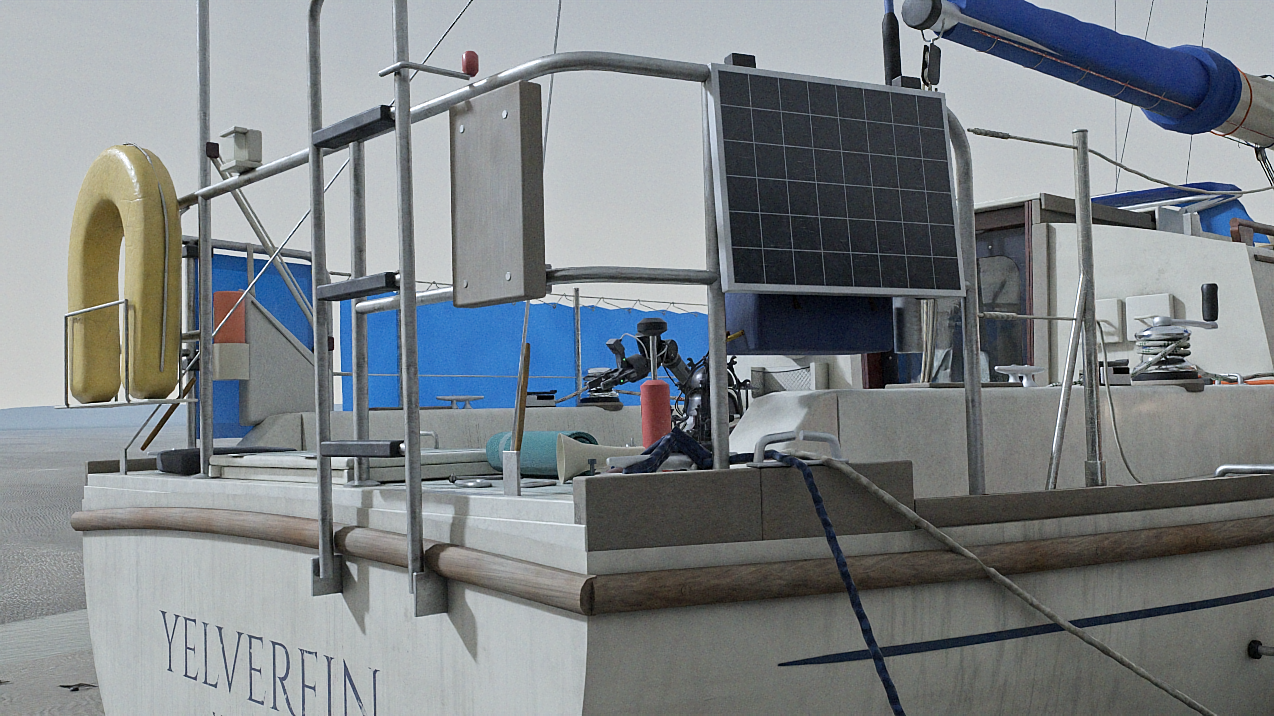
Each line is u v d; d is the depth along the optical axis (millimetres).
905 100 1787
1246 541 2026
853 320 1758
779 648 1567
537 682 1509
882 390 1862
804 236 1665
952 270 1781
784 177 1664
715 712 1532
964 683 1729
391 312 3606
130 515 2517
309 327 3350
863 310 1767
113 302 2425
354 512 1858
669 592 1464
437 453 2073
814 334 1724
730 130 1633
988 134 1875
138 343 2366
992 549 1723
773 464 1574
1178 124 4886
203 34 3031
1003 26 3848
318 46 1877
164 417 2692
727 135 1630
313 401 3240
